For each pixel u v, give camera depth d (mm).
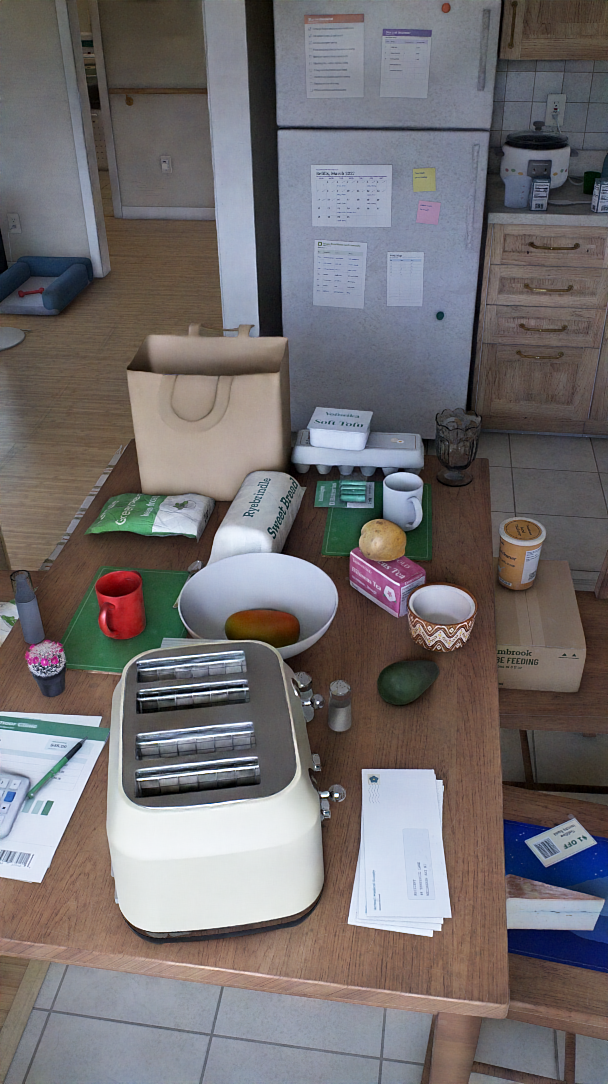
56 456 3699
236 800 1022
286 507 1775
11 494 3459
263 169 3332
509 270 3362
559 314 3426
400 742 1385
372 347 3491
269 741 1095
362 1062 1716
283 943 1115
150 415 1867
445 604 1614
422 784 1310
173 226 6453
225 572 1647
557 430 3761
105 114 6257
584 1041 1739
